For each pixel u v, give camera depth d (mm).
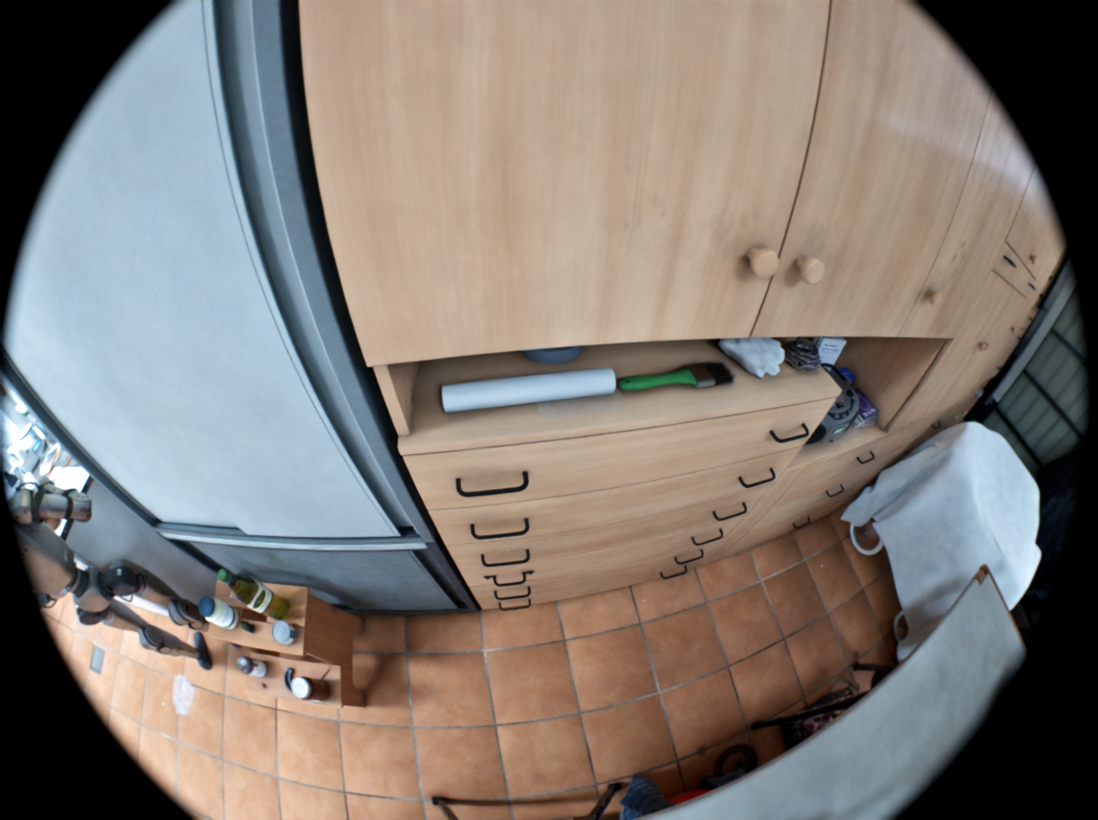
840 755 292
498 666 1073
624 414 527
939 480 836
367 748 763
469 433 494
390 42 159
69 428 308
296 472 496
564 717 933
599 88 214
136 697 517
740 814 265
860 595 1128
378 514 616
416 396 543
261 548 678
